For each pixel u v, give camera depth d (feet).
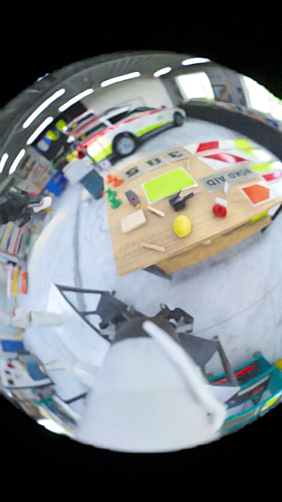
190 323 0.450
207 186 1.385
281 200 0.807
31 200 0.541
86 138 3.311
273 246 2.617
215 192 1.320
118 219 1.772
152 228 1.504
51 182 9.109
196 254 2.930
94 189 6.000
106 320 0.514
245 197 1.085
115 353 0.199
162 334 0.235
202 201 1.358
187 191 1.484
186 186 1.476
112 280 4.760
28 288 9.066
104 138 5.367
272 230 2.741
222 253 3.514
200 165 1.552
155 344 0.224
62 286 2.438
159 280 4.079
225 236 2.739
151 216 1.566
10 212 0.428
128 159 7.660
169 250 1.340
